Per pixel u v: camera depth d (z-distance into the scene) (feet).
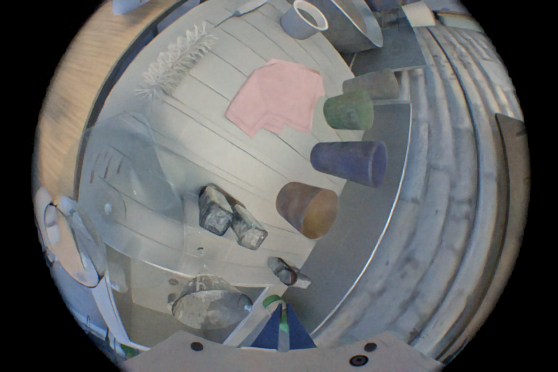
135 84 0.360
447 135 0.714
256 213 0.860
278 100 0.779
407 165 1.027
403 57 1.102
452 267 0.361
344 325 0.733
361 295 0.824
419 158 0.940
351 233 1.027
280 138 0.848
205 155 0.650
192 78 0.525
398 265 0.754
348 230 1.059
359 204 1.091
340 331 0.713
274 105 0.779
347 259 0.939
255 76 0.635
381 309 0.627
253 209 0.845
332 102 0.899
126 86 0.329
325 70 0.938
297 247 1.118
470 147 0.472
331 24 1.155
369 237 0.899
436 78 0.825
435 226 0.635
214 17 0.446
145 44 1.436
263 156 0.810
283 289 1.160
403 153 0.931
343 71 1.064
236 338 0.990
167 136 0.530
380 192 0.987
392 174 0.958
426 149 0.899
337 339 0.677
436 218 0.651
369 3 1.610
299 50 0.793
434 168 0.798
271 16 0.607
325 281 0.962
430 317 0.250
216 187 0.650
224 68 0.594
